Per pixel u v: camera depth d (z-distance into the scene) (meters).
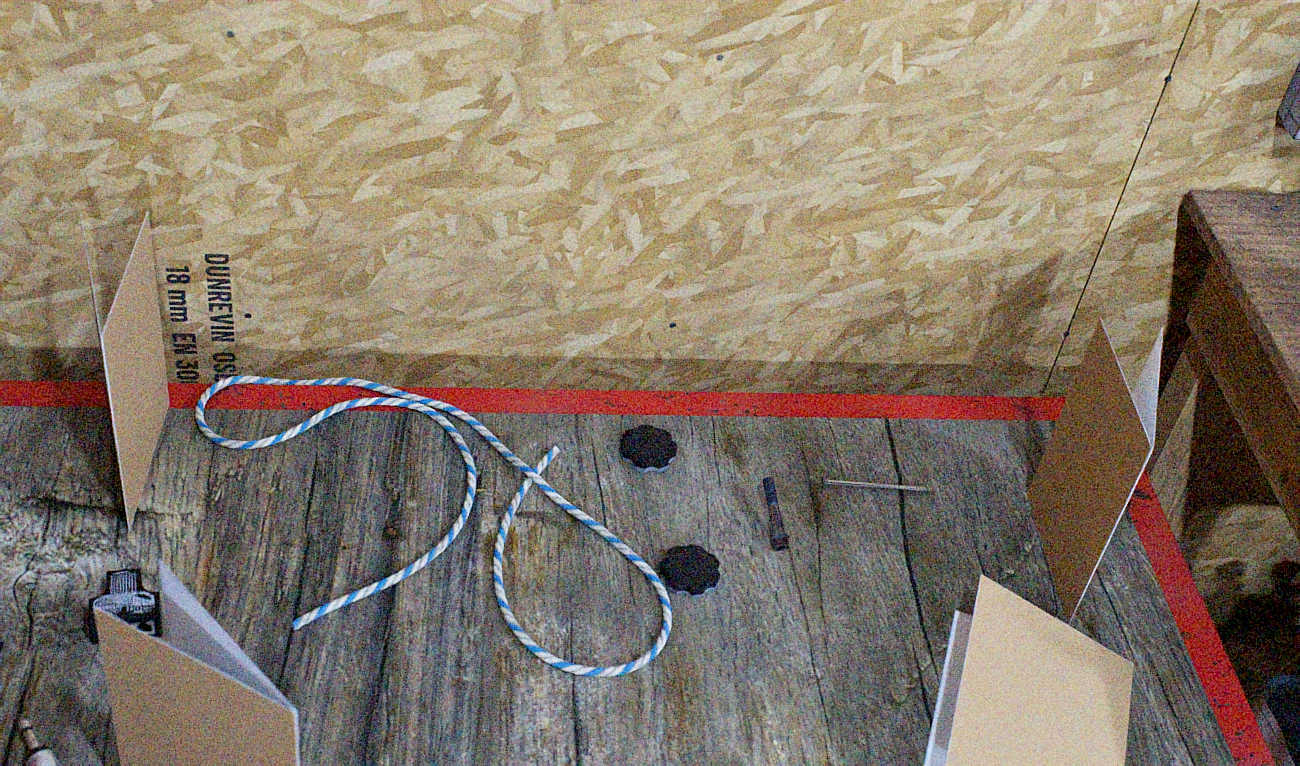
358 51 1.328
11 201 1.397
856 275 1.548
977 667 1.243
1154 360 1.301
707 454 1.443
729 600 1.324
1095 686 1.287
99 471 1.347
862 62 1.383
